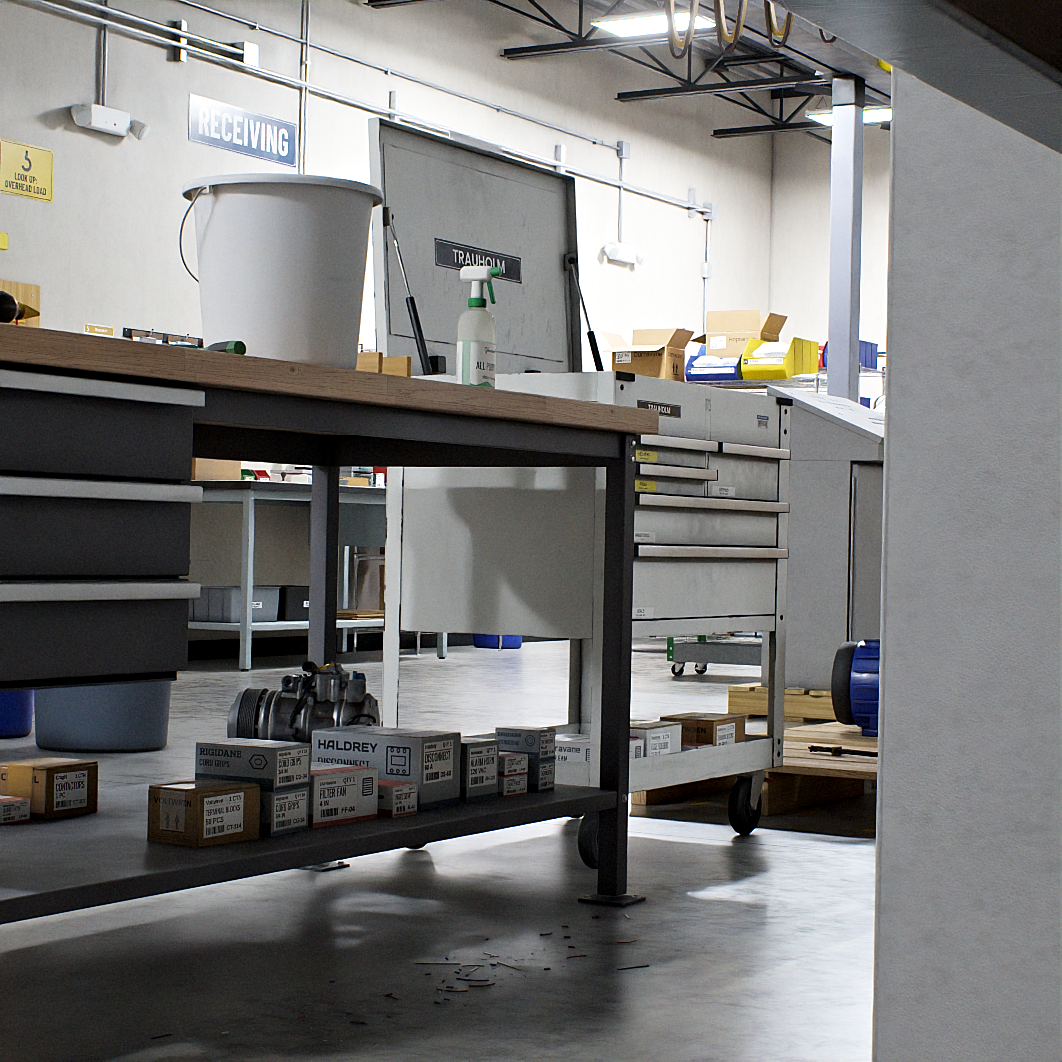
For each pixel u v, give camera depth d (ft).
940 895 3.219
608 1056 9.104
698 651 35.375
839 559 26.804
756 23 36.633
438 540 14.785
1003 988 3.168
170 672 9.679
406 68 42.461
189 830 10.263
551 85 47.151
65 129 34.444
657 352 43.222
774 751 16.268
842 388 40.980
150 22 35.767
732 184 54.754
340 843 10.619
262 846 10.333
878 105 47.772
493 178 16.477
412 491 14.898
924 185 3.250
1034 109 1.849
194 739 22.825
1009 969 3.164
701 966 11.095
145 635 9.398
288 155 39.306
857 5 1.508
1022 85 1.755
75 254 34.678
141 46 35.933
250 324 10.586
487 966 10.975
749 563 15.878
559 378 14.332
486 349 13.482
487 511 14.593
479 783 12.312
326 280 10.640
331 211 10.625
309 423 10.402
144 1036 9.286
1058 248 3.146
